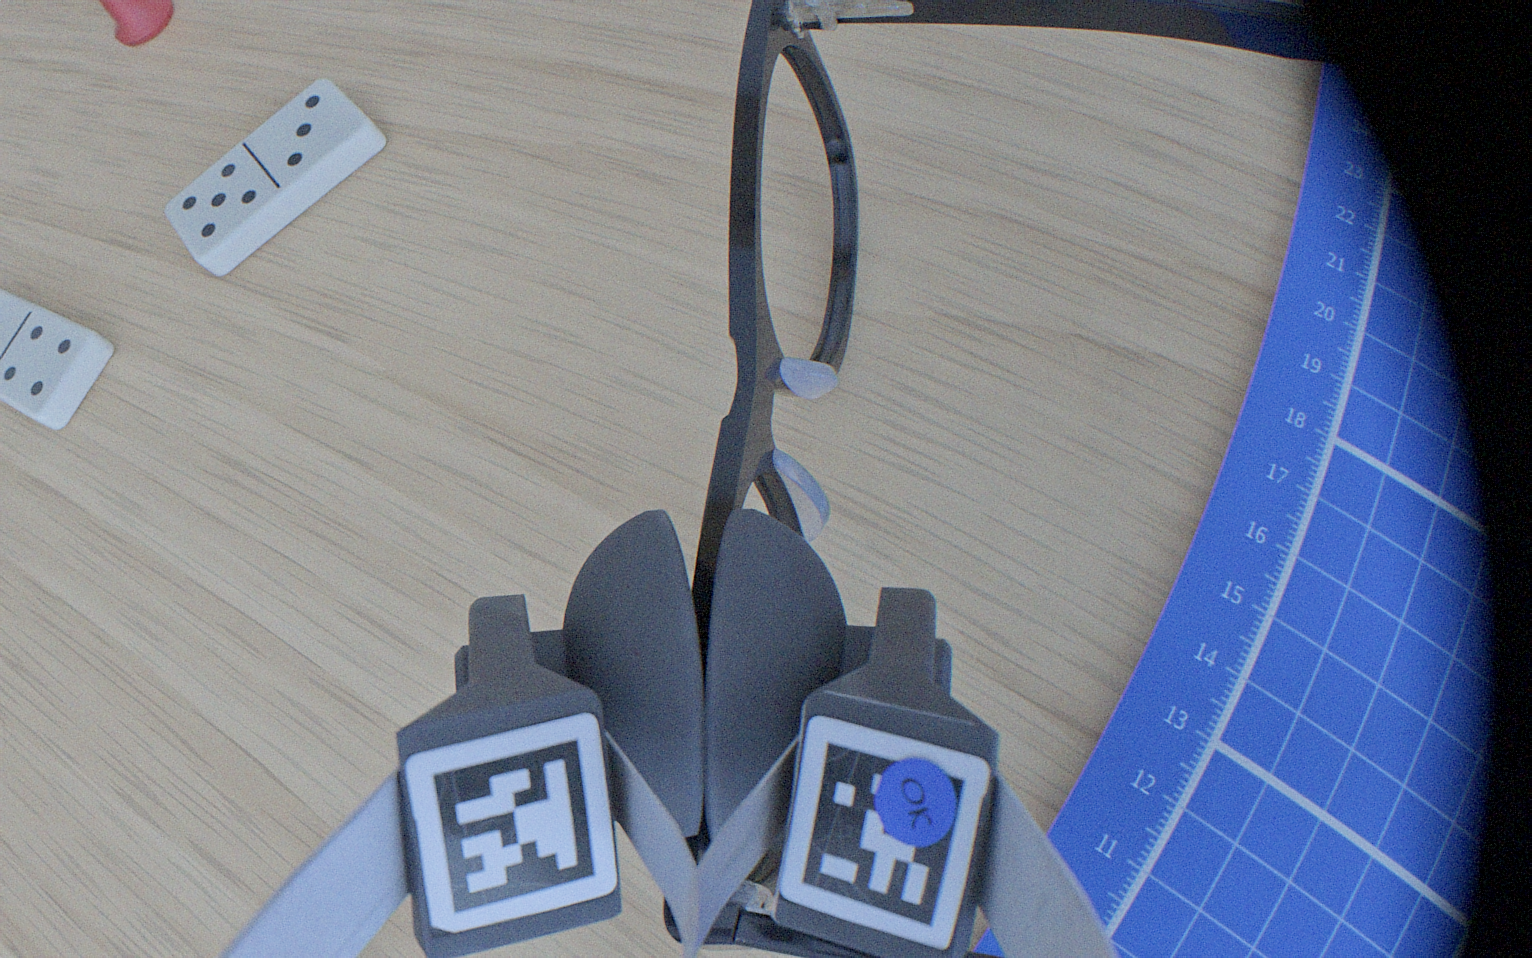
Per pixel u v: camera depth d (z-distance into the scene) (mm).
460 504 204
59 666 257
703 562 129
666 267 186
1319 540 100
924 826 87
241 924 211
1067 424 133
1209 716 110
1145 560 122
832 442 160
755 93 133
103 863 235
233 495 238
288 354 238
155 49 294
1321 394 101
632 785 106
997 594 138
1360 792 91
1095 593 127
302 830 208
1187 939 106
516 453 198
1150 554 122
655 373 183
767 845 101
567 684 108
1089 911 63
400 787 110
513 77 216
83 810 242
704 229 182
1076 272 134
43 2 337
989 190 146
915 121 156
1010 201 143
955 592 142
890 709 89
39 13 337
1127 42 127
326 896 100
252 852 213
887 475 153
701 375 178
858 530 155
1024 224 141
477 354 208
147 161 283
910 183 156
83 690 251
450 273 216
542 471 194
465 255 215
